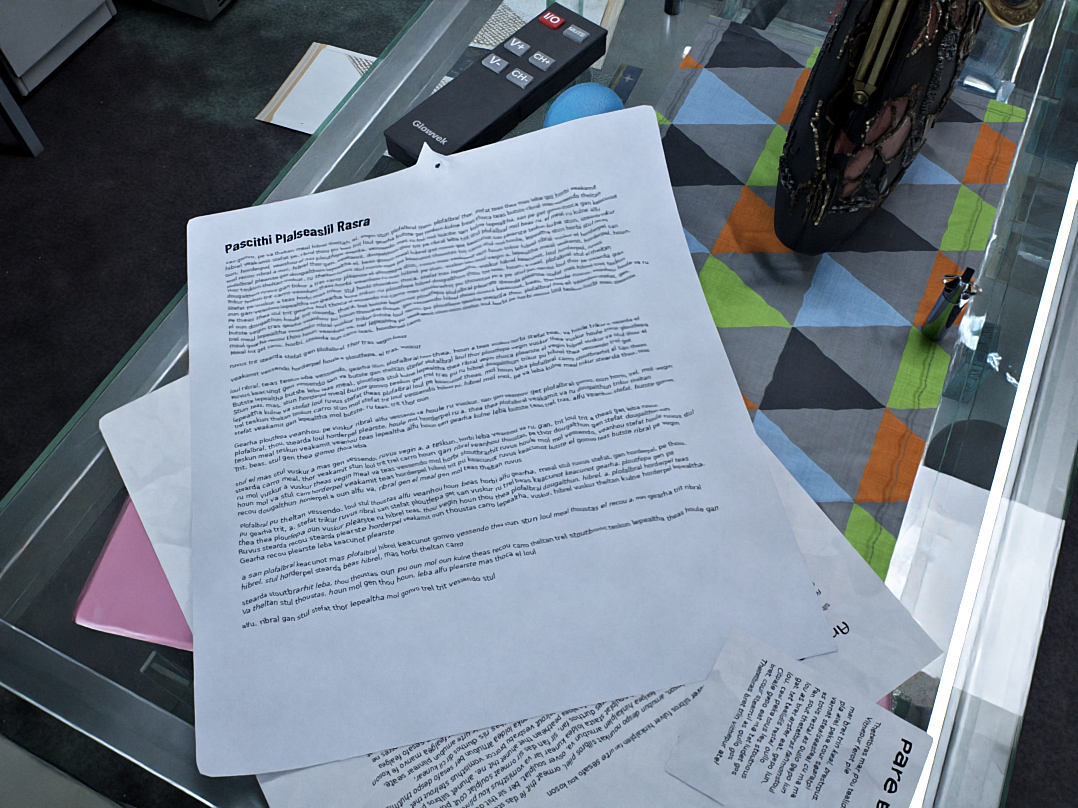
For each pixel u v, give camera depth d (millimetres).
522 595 457
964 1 483
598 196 571
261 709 428
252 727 422
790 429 506
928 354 530
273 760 416
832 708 429
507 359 528
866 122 482
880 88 498
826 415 510
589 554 468
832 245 545
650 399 514
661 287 553
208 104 2002
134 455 500
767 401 515
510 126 617
